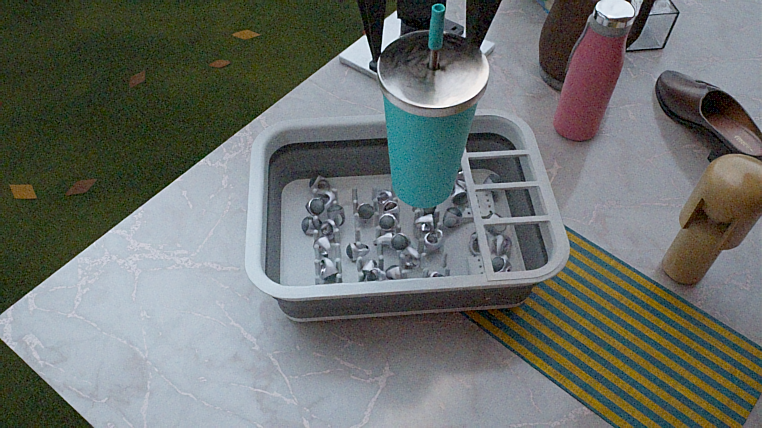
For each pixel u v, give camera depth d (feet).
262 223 2.510
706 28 3.914
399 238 2.678
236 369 2.513
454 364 2.535
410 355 2.557
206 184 3.102
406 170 2.145
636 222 2.982
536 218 2.500
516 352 2.563
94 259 2.827
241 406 2.421
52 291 2.724
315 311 2.536
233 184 3.104
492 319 2.654
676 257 2.692
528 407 2.429
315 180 2.947
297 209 2.938
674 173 3.174
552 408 2.428
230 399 2.438
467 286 2.315
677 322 2.654
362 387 2.472
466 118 1.931
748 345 2.592
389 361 2.540
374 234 2.851
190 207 3.014
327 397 2.446
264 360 2.538
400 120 1.931
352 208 2.943
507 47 3.782
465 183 2.628
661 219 2.995
